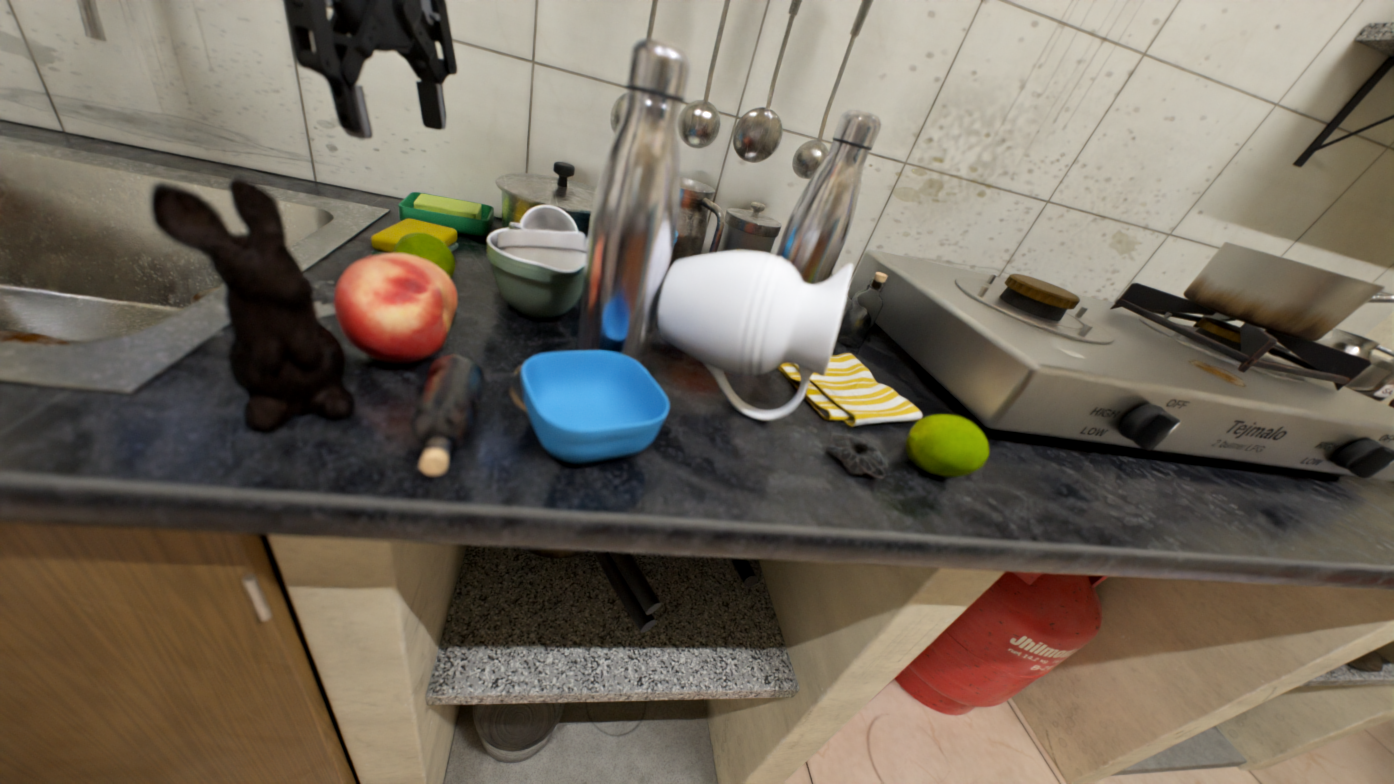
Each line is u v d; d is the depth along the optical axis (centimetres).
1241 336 66.1
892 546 35.5
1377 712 100.2
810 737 69.0
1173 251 93.1
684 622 70.2
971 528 38.3
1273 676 78.6
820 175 49.8
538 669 60.3
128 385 30.1
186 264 62.9
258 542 33.0
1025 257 90.3
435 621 55.8
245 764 50.1
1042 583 91.9
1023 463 49.1
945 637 102.3
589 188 66.6
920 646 55.1
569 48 64.0
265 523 26.9
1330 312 60.6
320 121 65.6
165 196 23.6
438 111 44.5
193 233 24.9
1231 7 69.8
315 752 50.2
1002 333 51.1
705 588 75.8
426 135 68.0
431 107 44.5
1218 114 78.6
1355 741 133.7
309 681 43.6
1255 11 70.4
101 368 30.8
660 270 38.0
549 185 62.1
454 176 71.5
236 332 27.5
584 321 40.5
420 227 57.6
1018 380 46.5
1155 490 50.9
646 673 62.9
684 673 64.1
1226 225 91.0
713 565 79.9
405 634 42.9
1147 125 78.4
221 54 60.4
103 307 62.8
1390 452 55.6
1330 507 57.6
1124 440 52.7
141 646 36.2
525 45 63.3
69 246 60.2
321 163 68.6
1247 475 59.8
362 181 70.5
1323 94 78.6
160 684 39.5
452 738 84.3
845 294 35.3
